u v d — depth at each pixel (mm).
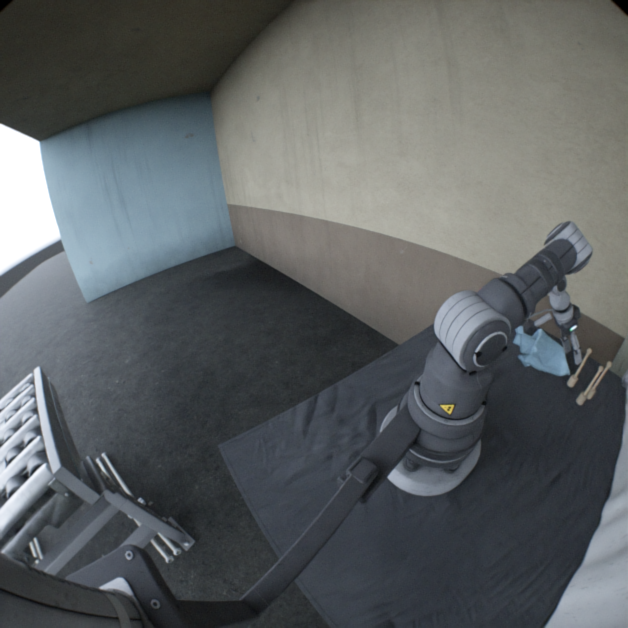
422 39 694
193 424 1489
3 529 217
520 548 213
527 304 208
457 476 305
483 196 969
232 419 1515
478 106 740
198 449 1339
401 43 787
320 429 460
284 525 318
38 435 526
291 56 1408
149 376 1880
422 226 1356
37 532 311
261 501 352
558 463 300
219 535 931
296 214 2442
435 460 296
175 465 1245
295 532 308
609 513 164
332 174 1779
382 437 300
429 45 695
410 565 245
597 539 146
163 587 58
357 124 1356
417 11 580
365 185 1571
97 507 584
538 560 184
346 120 1406
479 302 231
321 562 267
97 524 545
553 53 303
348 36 965
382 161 1363
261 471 397
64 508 413
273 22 1274
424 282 1516
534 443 350
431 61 754
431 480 310
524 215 837
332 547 285
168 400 1662
